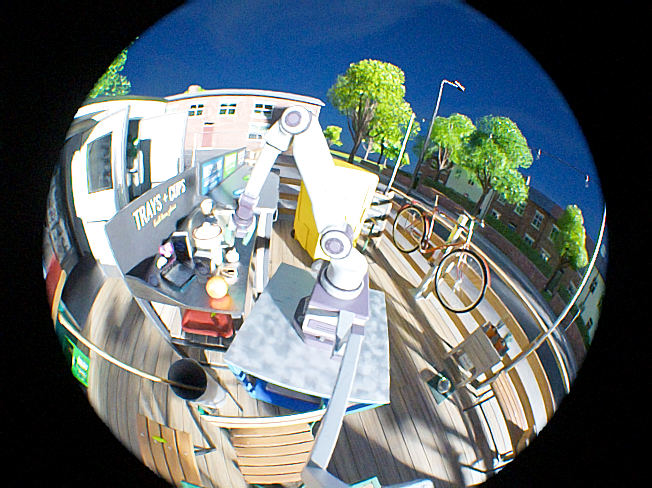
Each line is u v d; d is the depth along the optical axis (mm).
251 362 427
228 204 1121
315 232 2081
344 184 1690
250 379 995
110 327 610
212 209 859
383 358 537
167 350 869
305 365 468
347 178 1644
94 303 588
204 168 989
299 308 602
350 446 672
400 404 1000
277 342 512
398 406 984
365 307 454
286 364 456
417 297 2262
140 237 439
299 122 296
